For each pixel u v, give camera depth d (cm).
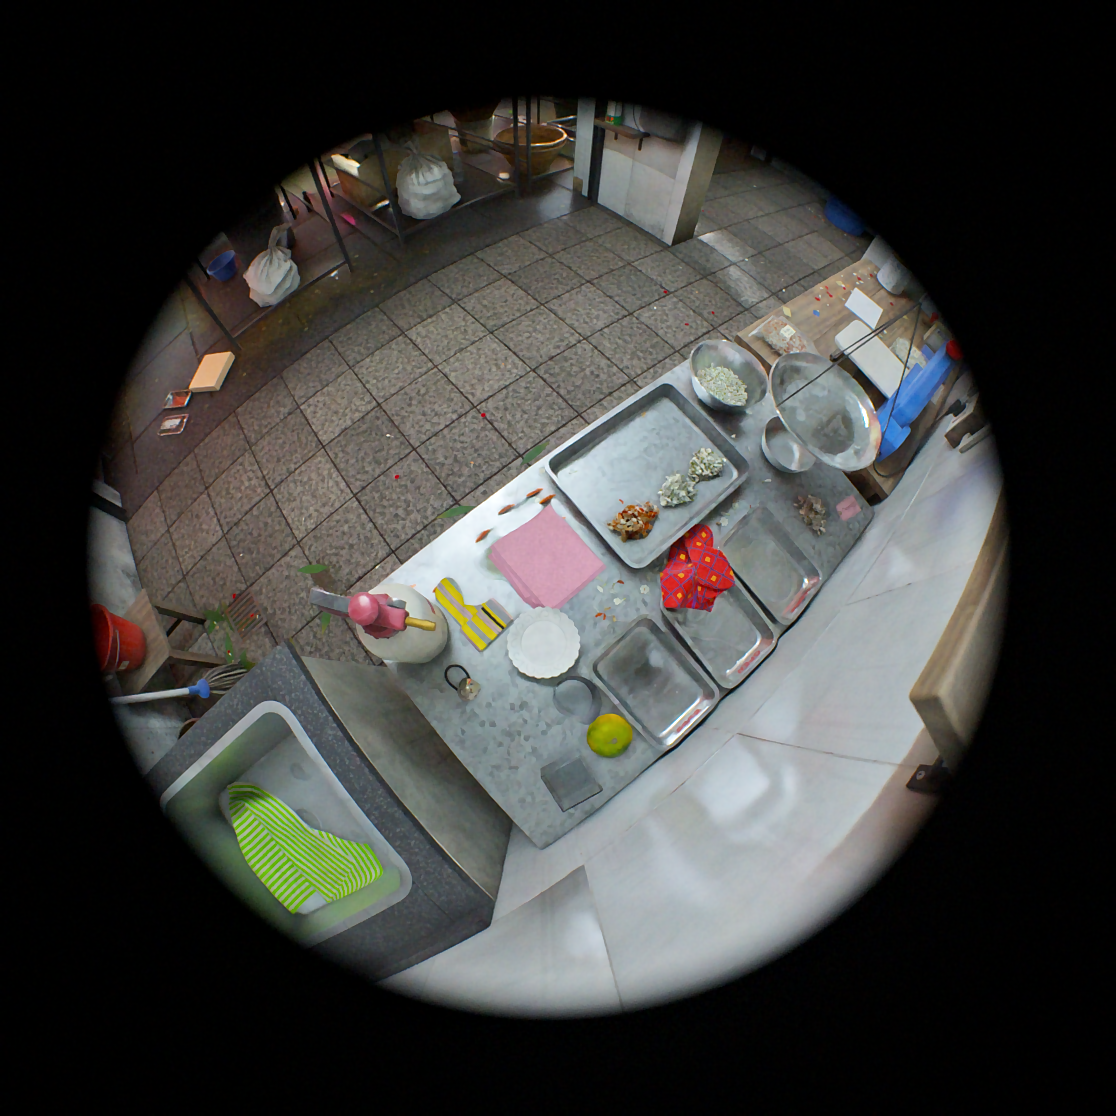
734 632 84.0
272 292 185.3
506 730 79.0
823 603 78.0
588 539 88.5
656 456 93.4
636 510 88.3
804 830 29.8
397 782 69.4
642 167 176.1
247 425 176.8
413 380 181.9
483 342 187.4
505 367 183.6
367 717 80.0
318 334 190.5
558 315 192.5
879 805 24.5
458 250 206.5
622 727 73.9
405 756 82.2
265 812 74.6
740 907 26.5
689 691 81.0
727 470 93.0
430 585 85.7
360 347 187.5
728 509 90.8
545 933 42.0
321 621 154.4
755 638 83.7
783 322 100.3
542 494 90.8
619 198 207.6
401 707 104.2
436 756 99.1
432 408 177.8
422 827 63.3
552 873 59.9
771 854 30.3
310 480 169.1
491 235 210.4
